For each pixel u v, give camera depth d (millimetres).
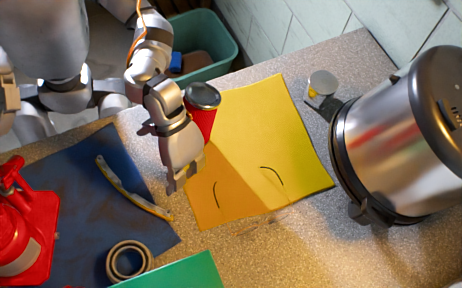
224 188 911
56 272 806
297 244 874
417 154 698
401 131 710
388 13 1063
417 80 695
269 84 1038
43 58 988
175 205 886
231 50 1982
